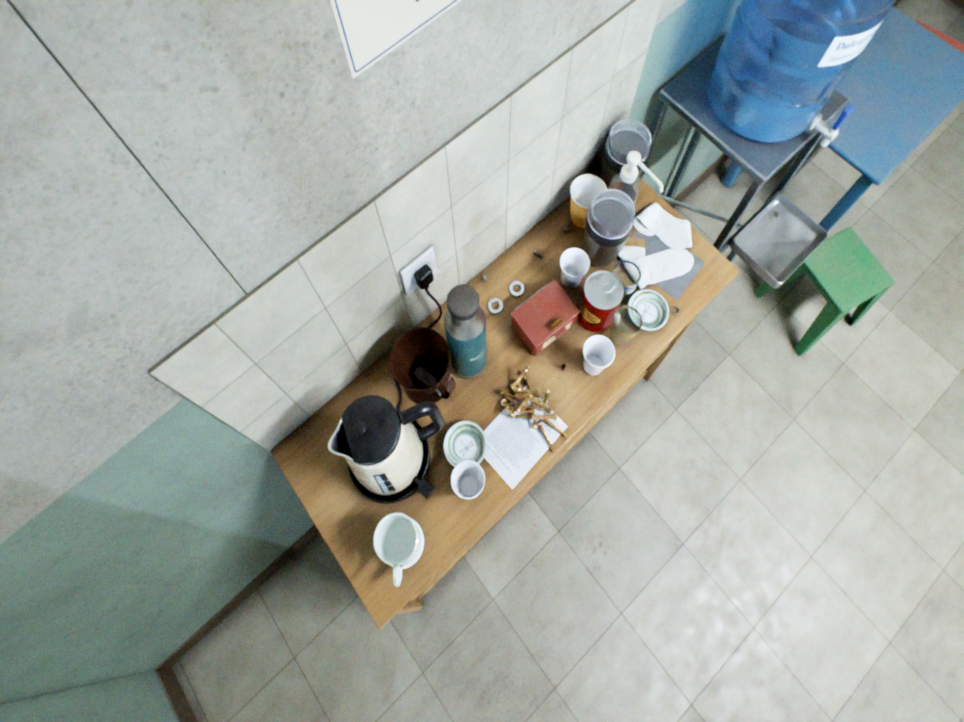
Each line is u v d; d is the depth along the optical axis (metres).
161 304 0.709
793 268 1.475
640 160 1.166
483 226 1.175
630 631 1.706
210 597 1.552
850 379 1.968
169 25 0.497
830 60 1.047
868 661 1.658
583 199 1.365
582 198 1.362
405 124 0.802
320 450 1.183
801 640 1.683
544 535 1.813
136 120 0.533
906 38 1.931
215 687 1.687
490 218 1.173
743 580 1.747
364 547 1.110
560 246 1.342
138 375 0.766
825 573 1.747
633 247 1.330
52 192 0.523
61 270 0.582
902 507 1.810
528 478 1.149
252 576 1.684
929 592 1.719
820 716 1.612
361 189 0.831
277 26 0.568
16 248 0.535
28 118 0.469
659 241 1.338
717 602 1.727
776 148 1.247
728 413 1.938
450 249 1.141
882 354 1.997
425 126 0.836
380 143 0.792
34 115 0.471
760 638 1.688
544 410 1.198
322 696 1.669
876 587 1.728
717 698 1.636
